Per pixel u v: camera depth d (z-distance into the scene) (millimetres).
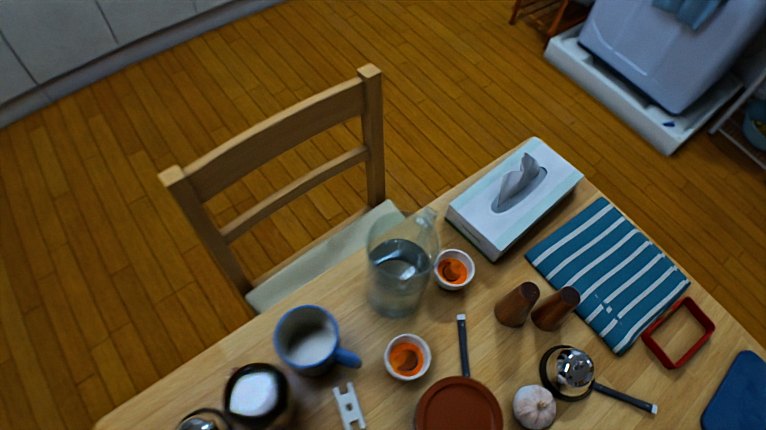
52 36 1520
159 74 1836
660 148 1816
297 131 775
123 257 1412
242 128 1716
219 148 692
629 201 1677
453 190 794
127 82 1802
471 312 681
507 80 1961
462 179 1670
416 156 1709
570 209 791
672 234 1616
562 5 1873
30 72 1554
